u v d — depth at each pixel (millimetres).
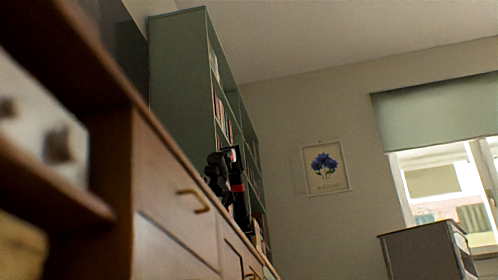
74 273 676
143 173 768
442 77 3988
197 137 2235
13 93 553
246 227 2133
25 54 645
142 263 704
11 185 545
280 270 3554
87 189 727
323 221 3652
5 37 613
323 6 3517
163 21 2554
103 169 737
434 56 4080
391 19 3734
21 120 559
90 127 772
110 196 716
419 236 2819
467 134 3722
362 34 3853
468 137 3701
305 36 3793
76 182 658
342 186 3735
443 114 3818
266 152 3964
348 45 3958
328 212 3674
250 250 1668
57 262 687
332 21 3673
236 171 2137
